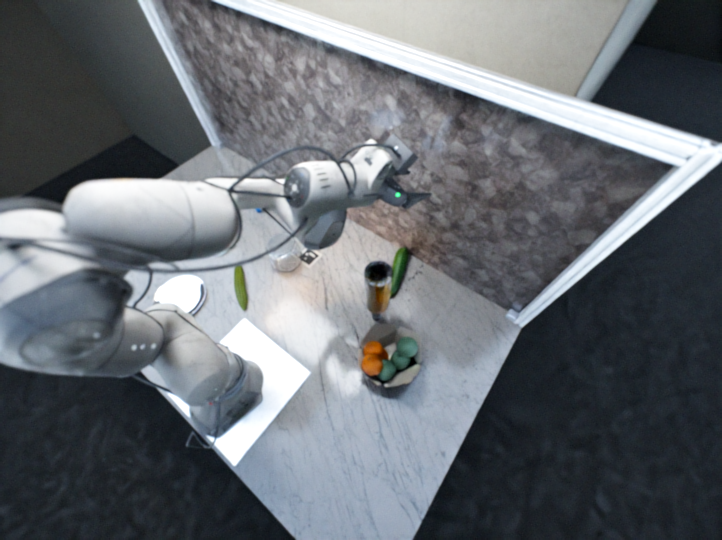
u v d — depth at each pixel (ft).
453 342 3.298
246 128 4.190
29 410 5.370
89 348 1.141
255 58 3.094
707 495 4.605
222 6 2.873
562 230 2.340
